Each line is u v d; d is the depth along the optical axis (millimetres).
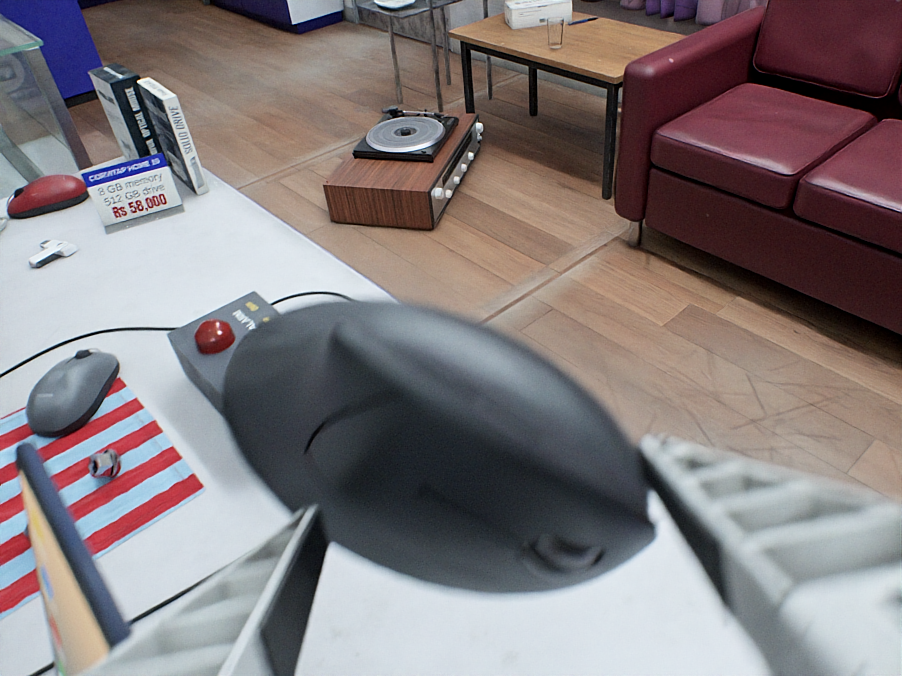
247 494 545
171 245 848
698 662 421
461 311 2010
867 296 1661
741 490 144
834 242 1659
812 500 128
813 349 1782
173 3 5098
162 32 4518
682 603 451
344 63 3771
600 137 2832
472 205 2478
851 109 1891
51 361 691
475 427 131
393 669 431
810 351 1778
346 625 456
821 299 1760
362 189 2323
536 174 2625
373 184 2327
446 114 2591
